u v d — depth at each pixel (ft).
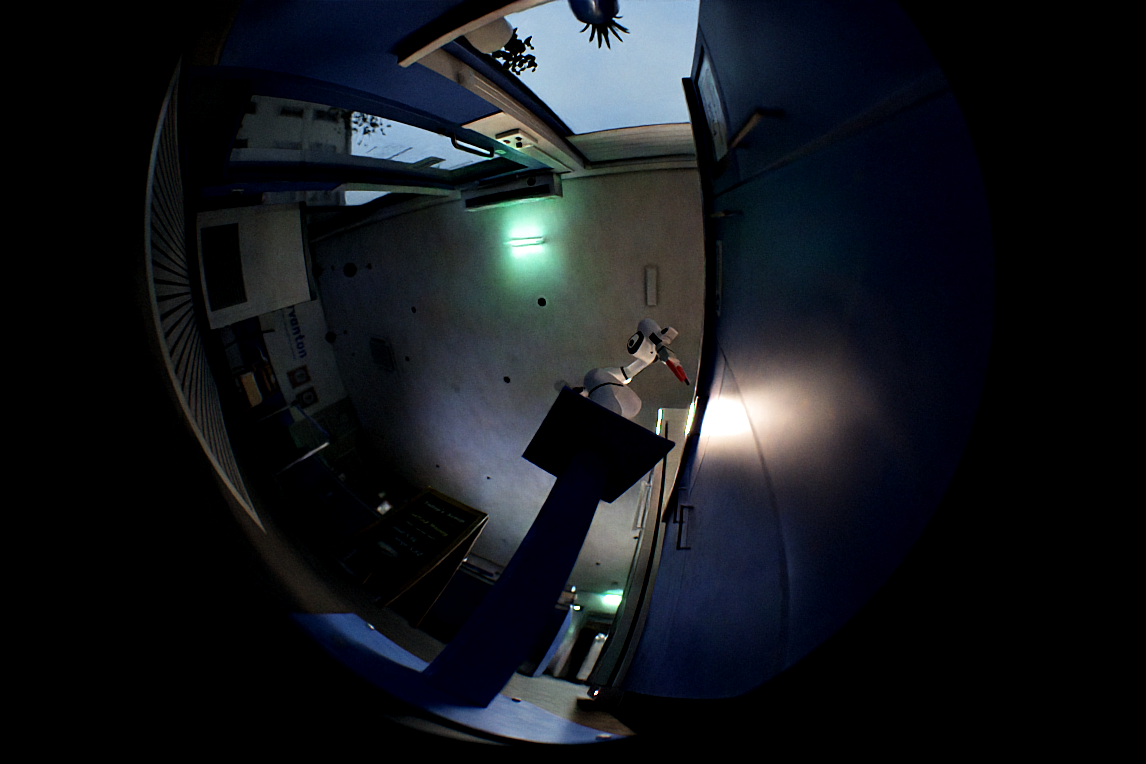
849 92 0.206
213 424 0.997
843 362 0.356
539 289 9.027
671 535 1.940
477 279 9.949
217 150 1.498
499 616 0.712
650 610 1.278
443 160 4.780
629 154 5.871
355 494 8.583
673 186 6.765
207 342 2.992
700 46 1.114
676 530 1.803
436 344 11.562
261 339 11.651
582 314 8.595
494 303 9.849
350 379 16.529
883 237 0.225
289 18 0.658
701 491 1.437
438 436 13.241
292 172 3.266
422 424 13.615
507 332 9.870
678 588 0.960
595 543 10.657
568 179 7.930
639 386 8.253
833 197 0.389
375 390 15.112
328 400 15.811
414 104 2.462
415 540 3.590
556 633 3.410
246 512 0.616
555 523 1.399
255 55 0.758
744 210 1.130
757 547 0.436
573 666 7.292
